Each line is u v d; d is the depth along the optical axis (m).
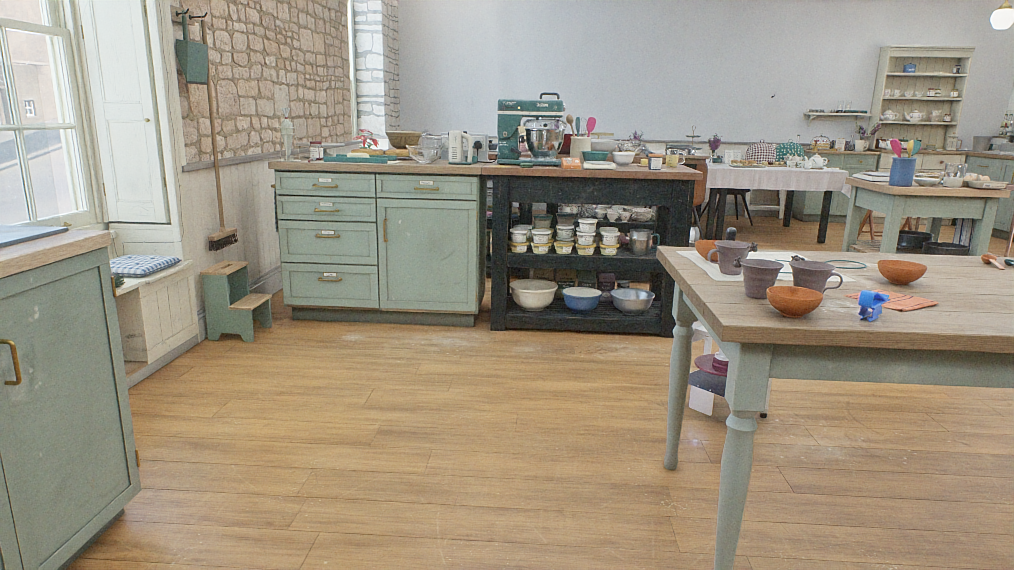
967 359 1.511
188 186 3.468
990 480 2.380
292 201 3.774
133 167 3.294
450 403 2.918
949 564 1.924
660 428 2.725
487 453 2.496
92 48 3.149
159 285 3.192
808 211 8.218
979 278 1.931
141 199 3.335
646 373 3.304
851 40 8.120
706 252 2.046
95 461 1.842
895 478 2.381
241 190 4.079
